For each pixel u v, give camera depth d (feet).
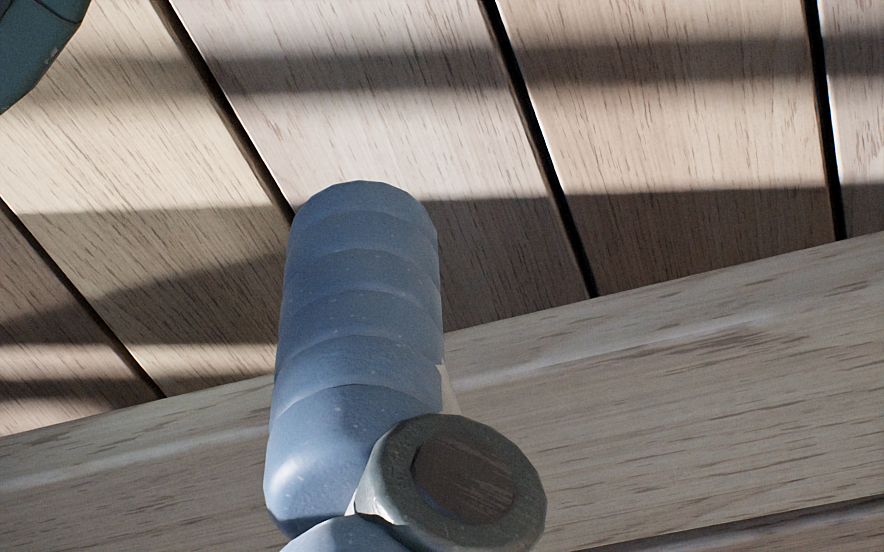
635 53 1.820
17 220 2.084
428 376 0.327
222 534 1.056
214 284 2.177
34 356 2.318
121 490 1.003
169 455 0.968
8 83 0.819
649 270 2.172
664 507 1.037
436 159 1.967
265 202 2.031
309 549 0.274
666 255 2.144
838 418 0.946
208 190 2.009
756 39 1.805
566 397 0.920
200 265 2.140
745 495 1.025
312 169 1.978
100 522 1.038
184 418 0.983
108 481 0.993
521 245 2.117
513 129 1.923
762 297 0.870
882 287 0.842
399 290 0.347
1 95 0.827
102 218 2.052
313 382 0.316
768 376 0.906
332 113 1.893
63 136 1.918
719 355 0.886
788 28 1.792
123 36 1.780
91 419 1.020
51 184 1.993
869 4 1.763
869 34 1.802
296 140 1.932
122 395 2.412
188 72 1.831
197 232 2.080
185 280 2.168
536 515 0.291
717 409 0.935
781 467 0.995
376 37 1.789
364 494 0.288
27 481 0.996
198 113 1.889
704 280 0.900
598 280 2.189
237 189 2.008
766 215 2.075
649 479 1.004
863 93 1.884
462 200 2.035
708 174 2.003
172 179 1.989
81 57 1.807
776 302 0.863
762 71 1.849
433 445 0.295
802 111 1.908
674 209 2.061
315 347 0.326
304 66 1.826
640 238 2.111
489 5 1.827
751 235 2.111
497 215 2.062
